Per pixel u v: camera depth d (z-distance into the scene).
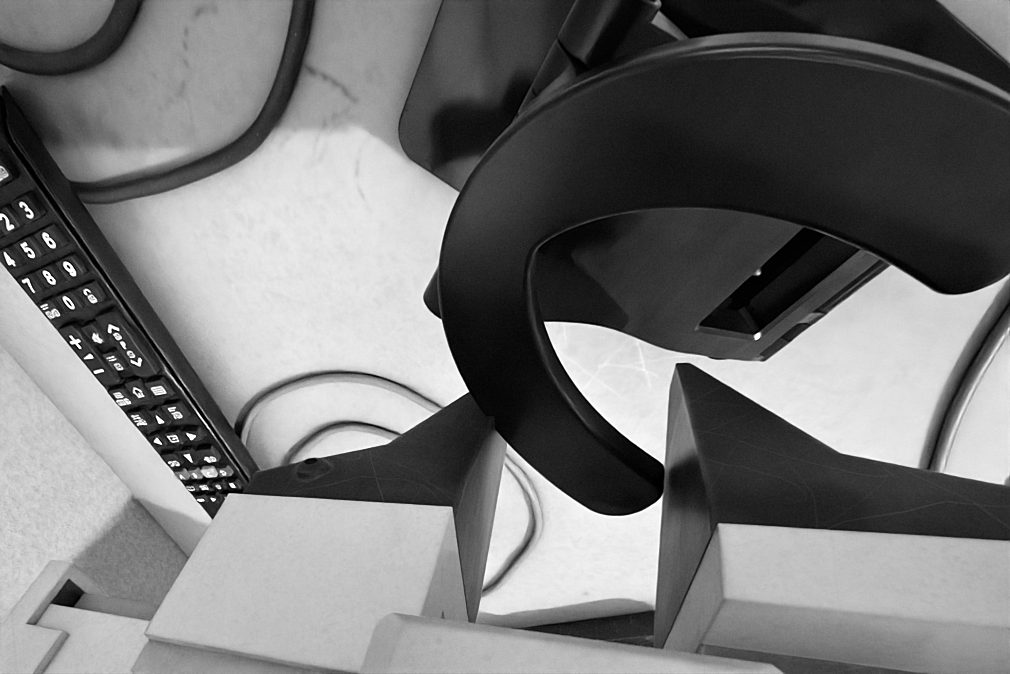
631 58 0.059
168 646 0.072
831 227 0.062
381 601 0.066
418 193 0.159
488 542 0.109
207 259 0.199
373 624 0.065
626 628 0.279
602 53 0.065
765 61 0.054
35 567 0.304
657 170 0.063
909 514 0.060
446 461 0.086
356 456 0.092
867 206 0.059
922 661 0.056
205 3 0.139
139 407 0.244
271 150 0.162
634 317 0.112
